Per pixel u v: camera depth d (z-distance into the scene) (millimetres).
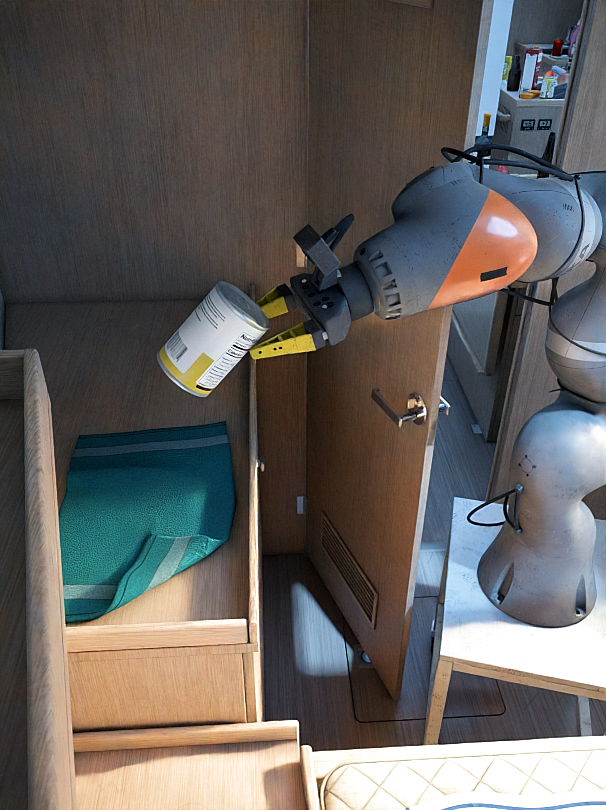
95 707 1006
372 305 821
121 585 991
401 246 797
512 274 821
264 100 1546
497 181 894
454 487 2608
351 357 1641
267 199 1668
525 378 1983
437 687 1424
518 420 2065
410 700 1902
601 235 1063
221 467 1244
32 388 572
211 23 1458
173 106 1542
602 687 1314
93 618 969
